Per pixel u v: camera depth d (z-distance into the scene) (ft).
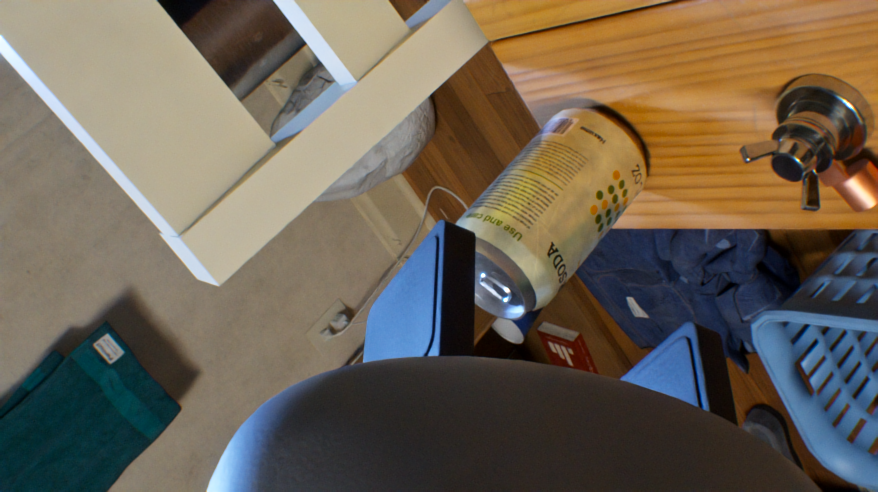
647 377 0.452
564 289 7.529
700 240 5.760
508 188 1.897
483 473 0.284
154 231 6.995
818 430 5.463
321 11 1.972
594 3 1.837
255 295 7.433
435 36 2.071
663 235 6.038
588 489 0.286
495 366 0.318
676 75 1.831
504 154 6.937
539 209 1.860
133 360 6.498
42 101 6.560
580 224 1.889
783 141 1.616
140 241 6.941
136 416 6.498
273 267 7.511
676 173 2.013
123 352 6.461
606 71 1.938
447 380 0.310
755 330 5.071
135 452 6.509
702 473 0.306
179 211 1.856
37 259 6.560
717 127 1.857
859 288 4.824
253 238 1.910
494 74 6.405
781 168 1.625
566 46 1.960
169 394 7.076
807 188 1.602
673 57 1.806
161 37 1.859
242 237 1.899
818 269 5.138
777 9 1.599
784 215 1.905
